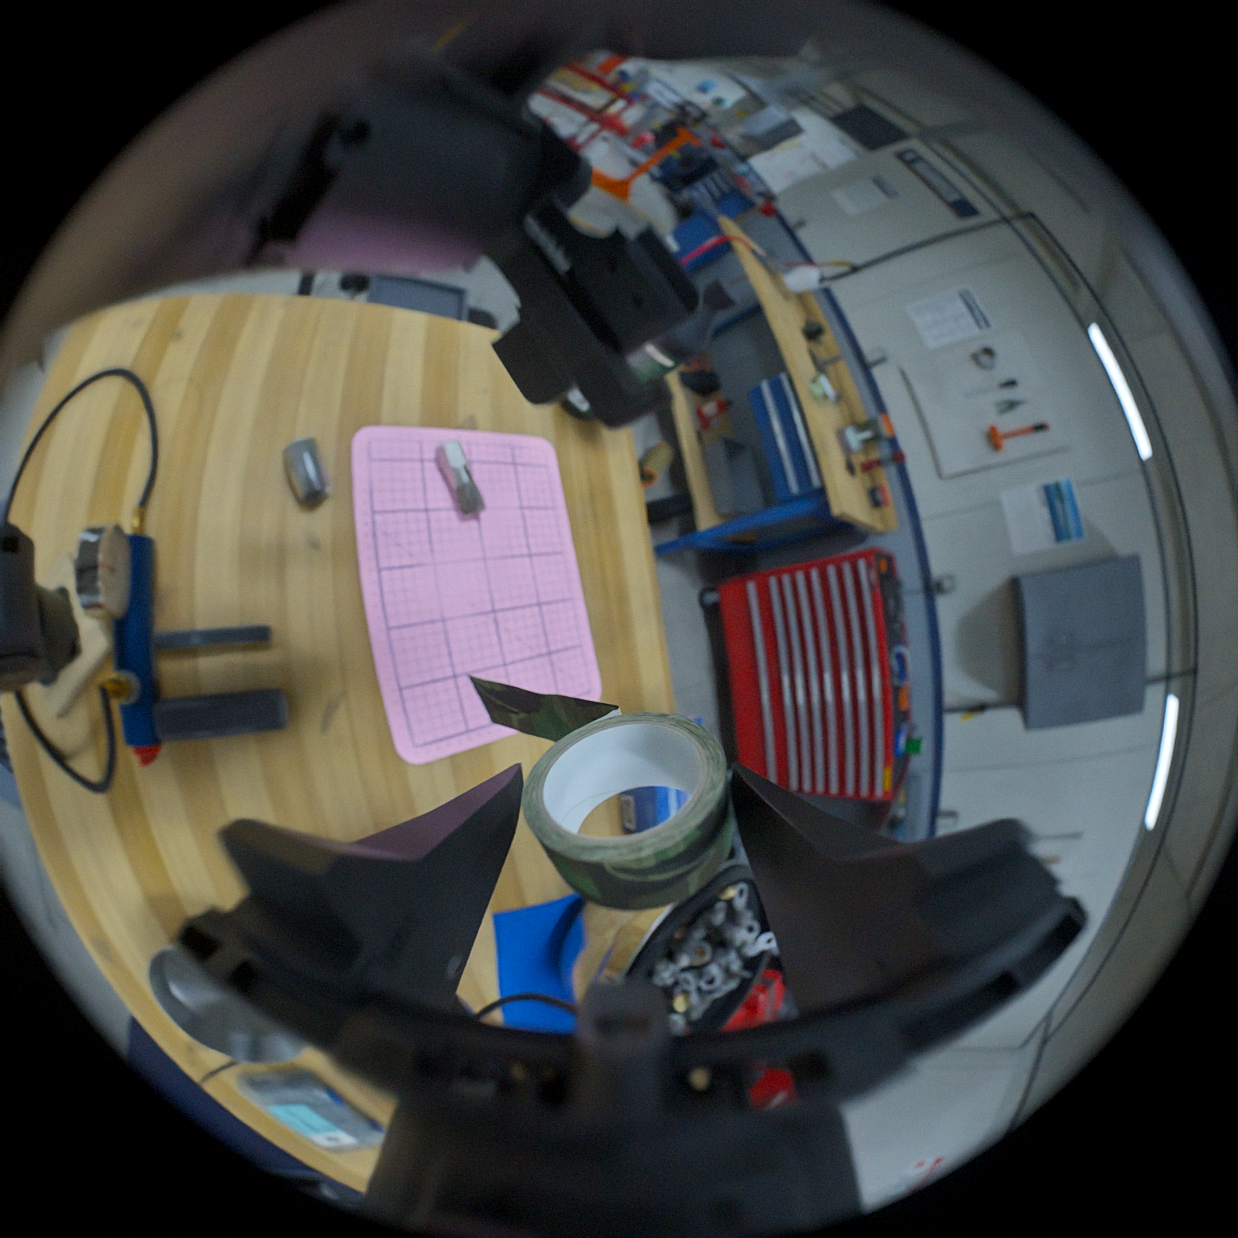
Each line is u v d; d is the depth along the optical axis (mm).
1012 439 1119
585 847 90
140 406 155
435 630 331
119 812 118
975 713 1286
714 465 1905
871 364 1576
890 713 1310
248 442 235
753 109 2299
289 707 244
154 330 148
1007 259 806
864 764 1360
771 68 3235
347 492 295
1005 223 689
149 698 150
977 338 1130
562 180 56
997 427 1166
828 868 58
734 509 1870
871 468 1566
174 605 188
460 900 72
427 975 54
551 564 420
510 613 381
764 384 1361
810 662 1548
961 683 1430
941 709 1503
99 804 104
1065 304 651
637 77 4328
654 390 84
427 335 354
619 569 486
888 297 1422
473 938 74
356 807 262
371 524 304
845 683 1433
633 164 2888
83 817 86
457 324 379
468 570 359
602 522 479
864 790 1351
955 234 959
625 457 524
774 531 2172
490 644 363
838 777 1464
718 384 1972
